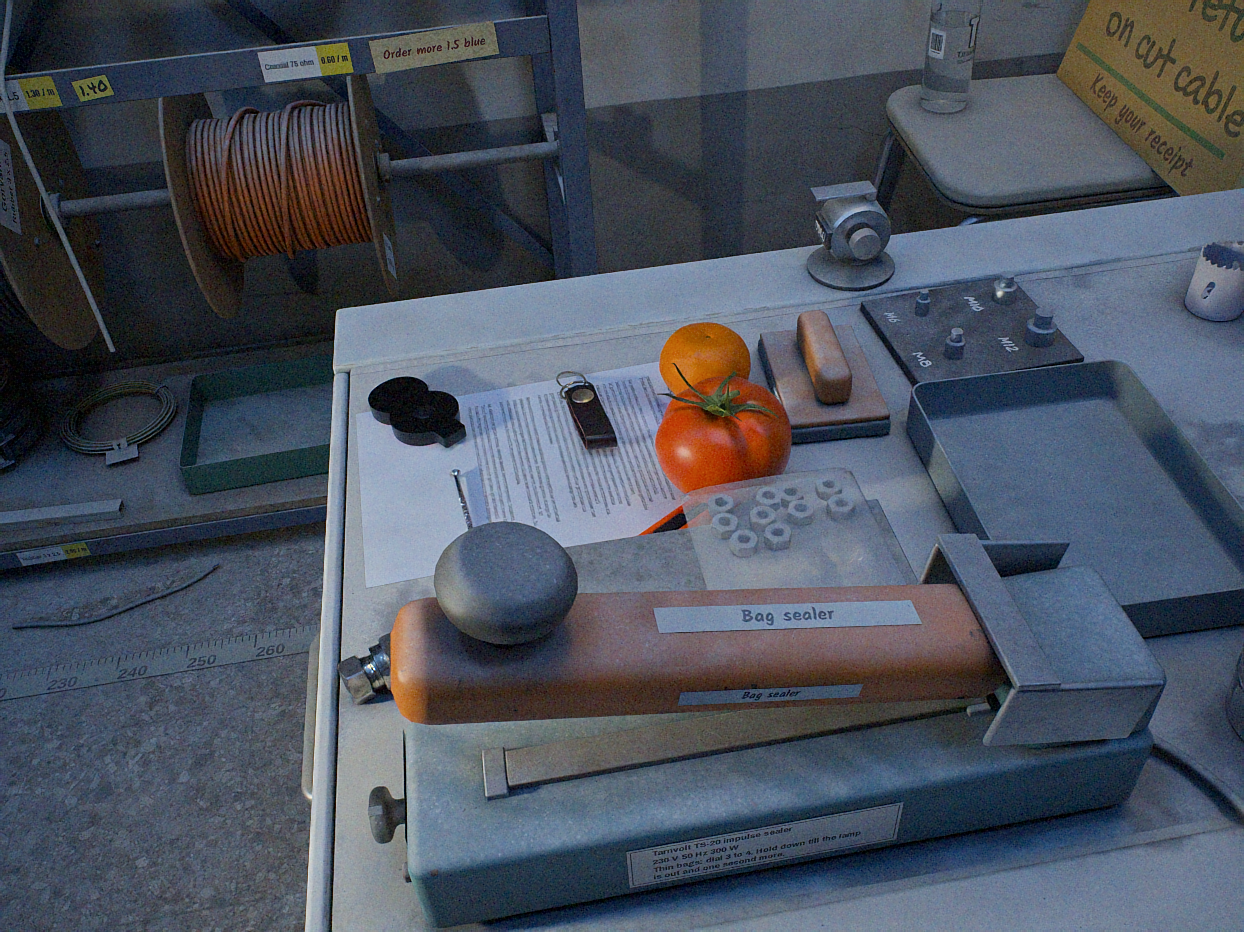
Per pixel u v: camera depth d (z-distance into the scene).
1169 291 0.835
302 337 2.105
